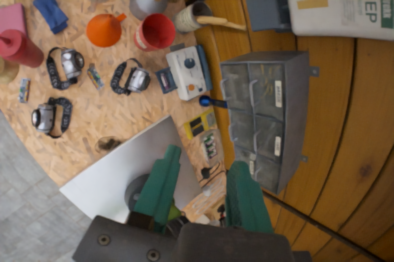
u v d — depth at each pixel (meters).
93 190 0.454
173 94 0.526
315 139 0.358
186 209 0.768
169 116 0.525
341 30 0.140
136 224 0.063
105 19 0.298
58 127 0.360
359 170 0.274
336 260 0.433
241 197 0.092
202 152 0.695
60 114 0.353
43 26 0.251
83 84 0.364
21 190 1.002
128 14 0.355
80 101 0.374
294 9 0.176
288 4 0.181
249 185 0.100
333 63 0.231
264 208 0.085
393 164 0.190
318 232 0.480
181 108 0.562
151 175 0.092
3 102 0.254
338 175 0.334
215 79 0.559
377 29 0.097
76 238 1.443
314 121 0.338
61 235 1.329
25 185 1.018
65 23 0.268
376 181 0.240
